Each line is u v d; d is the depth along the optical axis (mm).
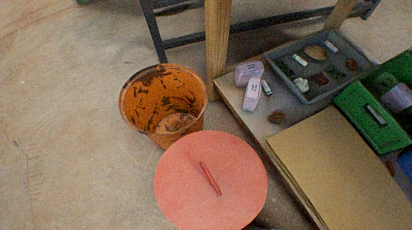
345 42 782
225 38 600
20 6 1413
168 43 945
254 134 666
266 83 733
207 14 534
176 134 571
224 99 792
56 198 777
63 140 891
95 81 1032
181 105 864
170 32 1168
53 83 1038
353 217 510
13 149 877
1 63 1134
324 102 710
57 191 790
